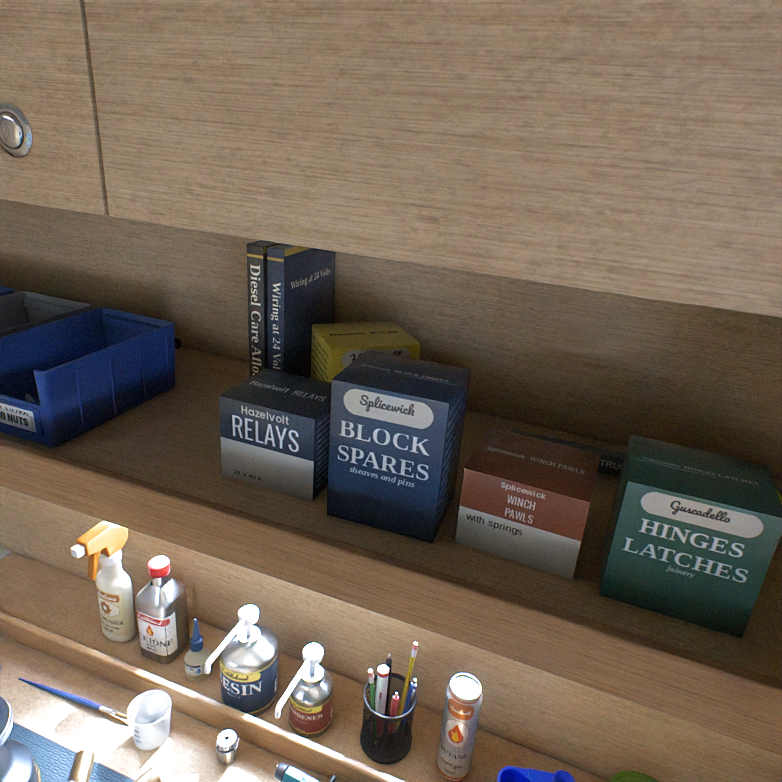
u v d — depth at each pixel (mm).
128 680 1021
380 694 943
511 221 331
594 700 913
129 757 928
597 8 285
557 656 441
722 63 276
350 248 371
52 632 1132
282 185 372
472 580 512
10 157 441
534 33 298
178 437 698
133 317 809
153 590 1044
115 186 417
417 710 1033
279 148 365
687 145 291
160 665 1081
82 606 1193
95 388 687
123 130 400
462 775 919
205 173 389
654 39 282
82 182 426
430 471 526
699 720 417
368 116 340
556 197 319
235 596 1123
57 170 430
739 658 457
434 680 1016
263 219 385
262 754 945
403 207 350
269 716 1004
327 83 342
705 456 508
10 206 992
